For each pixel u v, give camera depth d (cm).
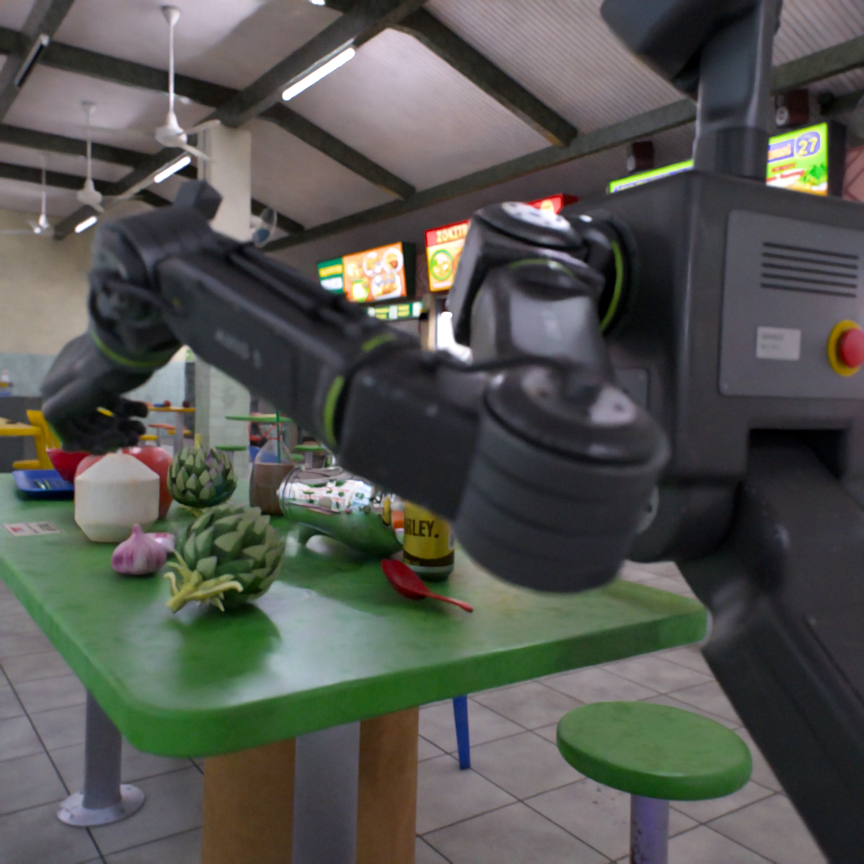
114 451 67.9
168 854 177.1
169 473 133.3
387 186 946.5
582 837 187.9
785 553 64.1
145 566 99.5
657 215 64.7
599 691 279.5
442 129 820.6
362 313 42.8
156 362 57.3
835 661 57.4
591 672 298.2
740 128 73.1
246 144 832.7
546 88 705.0
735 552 68.0
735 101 74.0
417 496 39.5
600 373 44.8
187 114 921.9
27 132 1000.1
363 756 144.3
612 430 35.5
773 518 65.3
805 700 57.4
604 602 93.9
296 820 103.2
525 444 34.7
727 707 270.2
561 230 64.1
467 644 76.4
